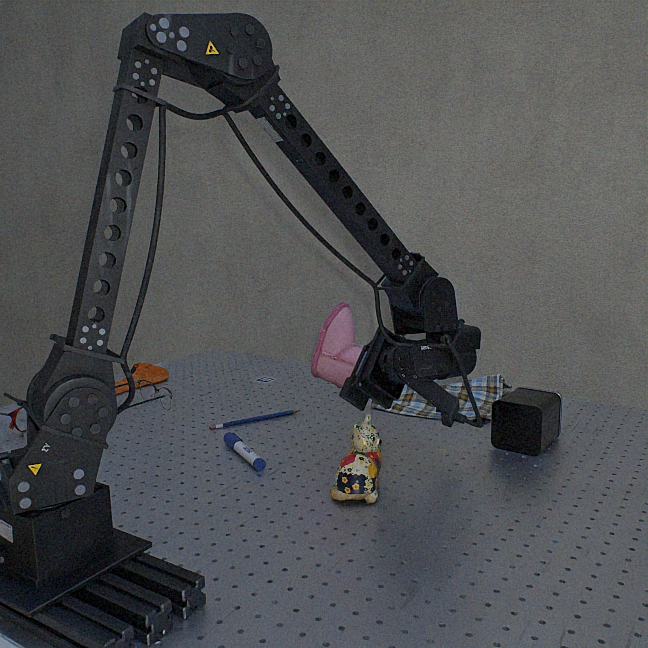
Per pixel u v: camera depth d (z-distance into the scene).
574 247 1.376
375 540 0.740
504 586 0.643
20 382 2.581
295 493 0.861
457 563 0.686
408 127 1.532
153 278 2.078
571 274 1.388
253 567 0.685
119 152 0.617
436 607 0.612
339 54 1.598
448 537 0.740
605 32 1.279
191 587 0.608
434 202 1.527
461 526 0.765
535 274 1.429
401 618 0.596
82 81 2.107
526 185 1.408
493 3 1.384
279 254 1.794
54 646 0.563
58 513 0.603
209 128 1.855
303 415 1.183
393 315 0.899
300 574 0.671
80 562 0.628
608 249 1.340
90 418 0.613
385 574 0.668
